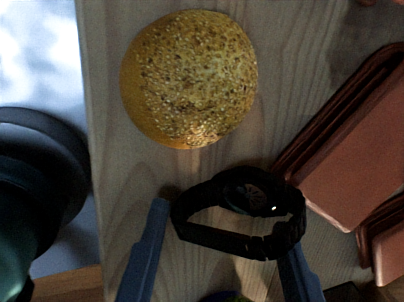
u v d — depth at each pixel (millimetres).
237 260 236
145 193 175
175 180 177
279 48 154
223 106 122
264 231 228
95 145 151
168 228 196
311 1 146
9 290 172
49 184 226
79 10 120
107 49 130
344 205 191
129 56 116
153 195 178
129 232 187
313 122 179
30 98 266
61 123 280
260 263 248
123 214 178
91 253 381
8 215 185
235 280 250
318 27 155
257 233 227
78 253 374
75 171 268
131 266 118
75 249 370
